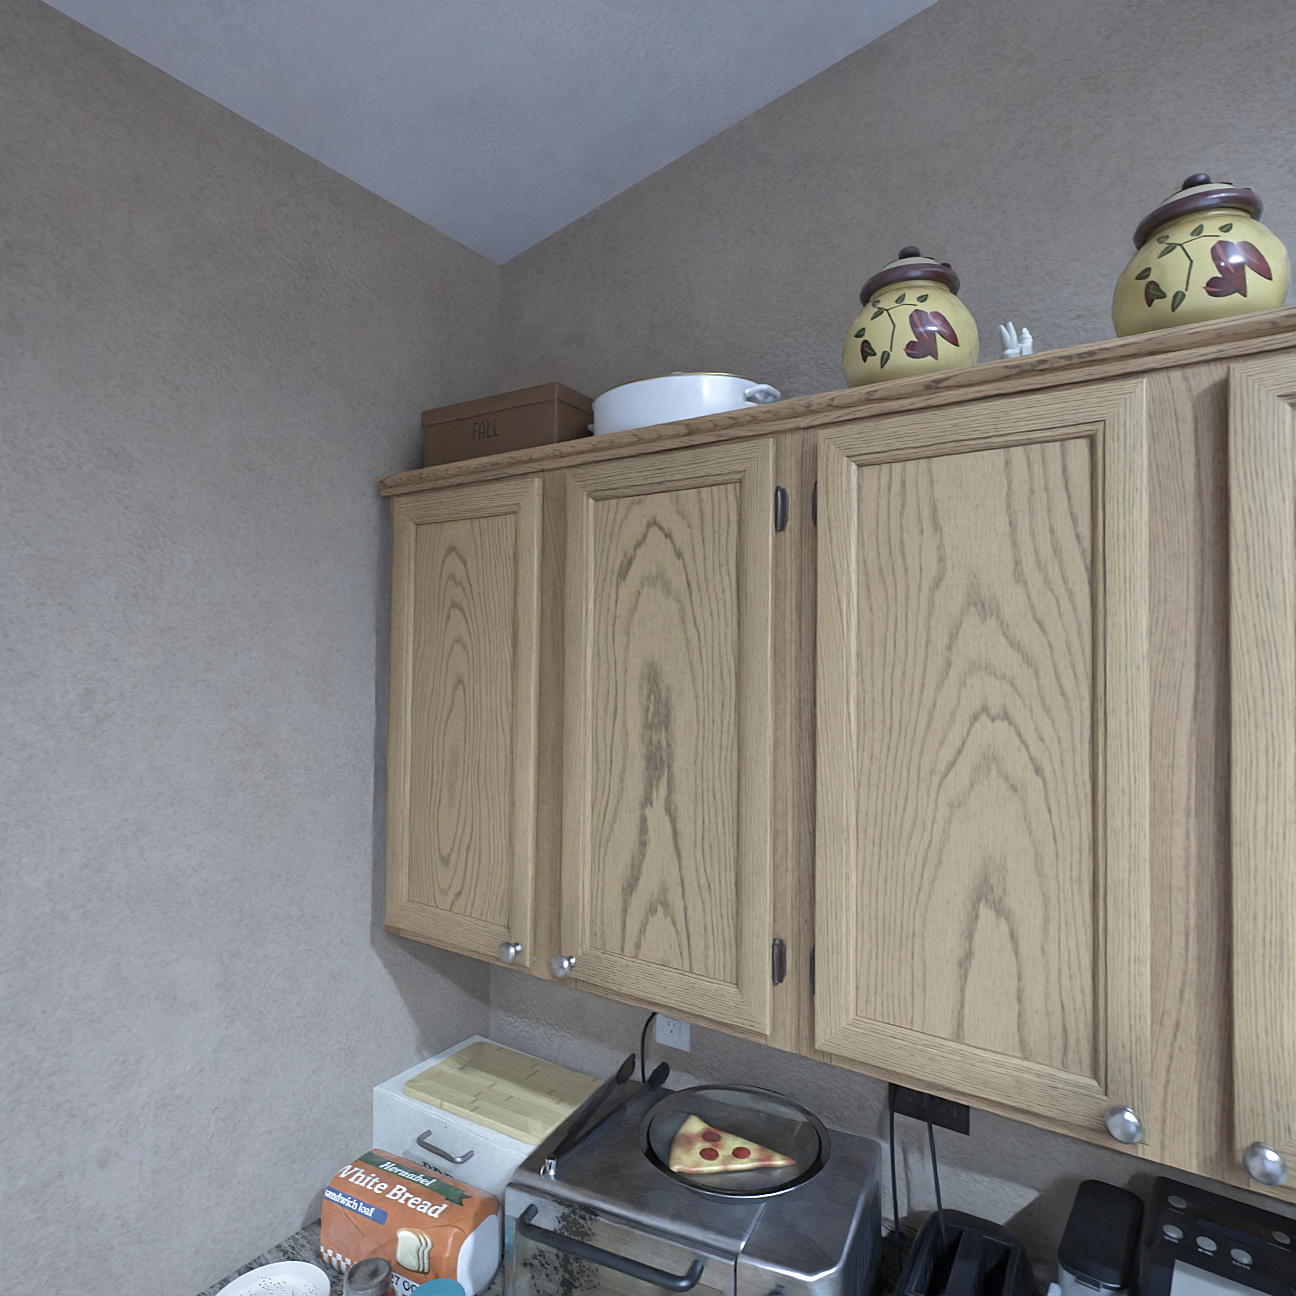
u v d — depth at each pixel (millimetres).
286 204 1296
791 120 1329
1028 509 823
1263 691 705
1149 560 773
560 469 1188
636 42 1200
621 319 1514
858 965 910
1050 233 1108
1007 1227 1109
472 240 1602
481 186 1455
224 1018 1206
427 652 1322
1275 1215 899
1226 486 741
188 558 1166
